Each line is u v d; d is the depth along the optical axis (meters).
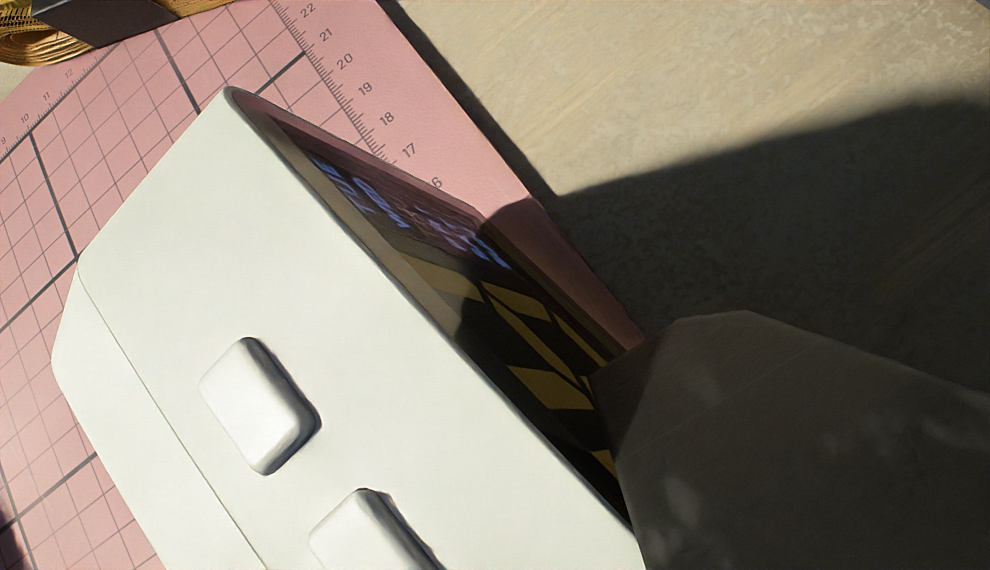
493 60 0.156
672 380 0.063
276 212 0.074
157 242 0.080
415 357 0.065
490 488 0.060
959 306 0.115
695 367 0.062
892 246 0.121
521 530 0.059
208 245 0.077
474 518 0.060
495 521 0.060
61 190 0.197
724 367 0.060
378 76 0.162
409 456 0.064
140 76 0.193
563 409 0.071
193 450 0.072
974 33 0.122
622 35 0.147
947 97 0.122
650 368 0.066
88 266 0.083
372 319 0.067
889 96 0.125
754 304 0.127
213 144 0.079
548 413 0.066
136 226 0.081
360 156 0.106
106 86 0.198
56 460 0.178
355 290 0.069
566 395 0.076
